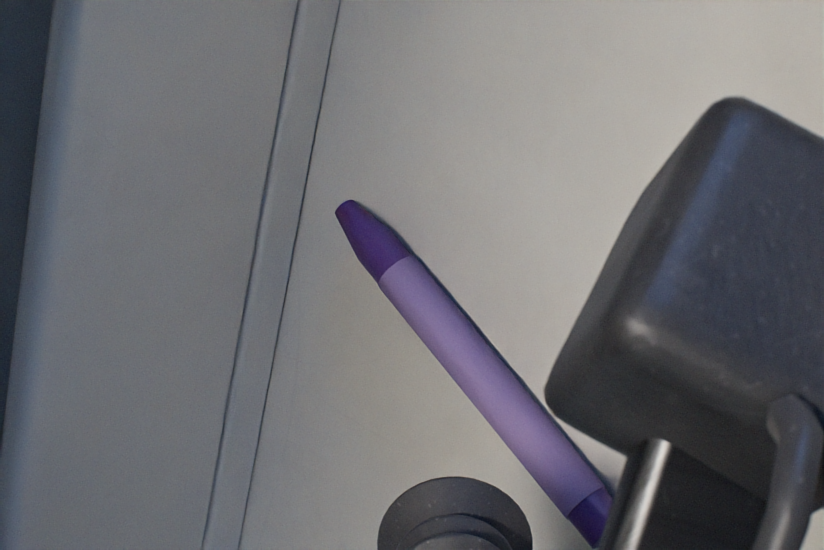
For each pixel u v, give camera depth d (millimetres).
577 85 306
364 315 352
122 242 321
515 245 322
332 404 363
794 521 108
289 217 356
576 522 312
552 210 315
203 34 314
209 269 343
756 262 119
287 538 381
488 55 318
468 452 339
